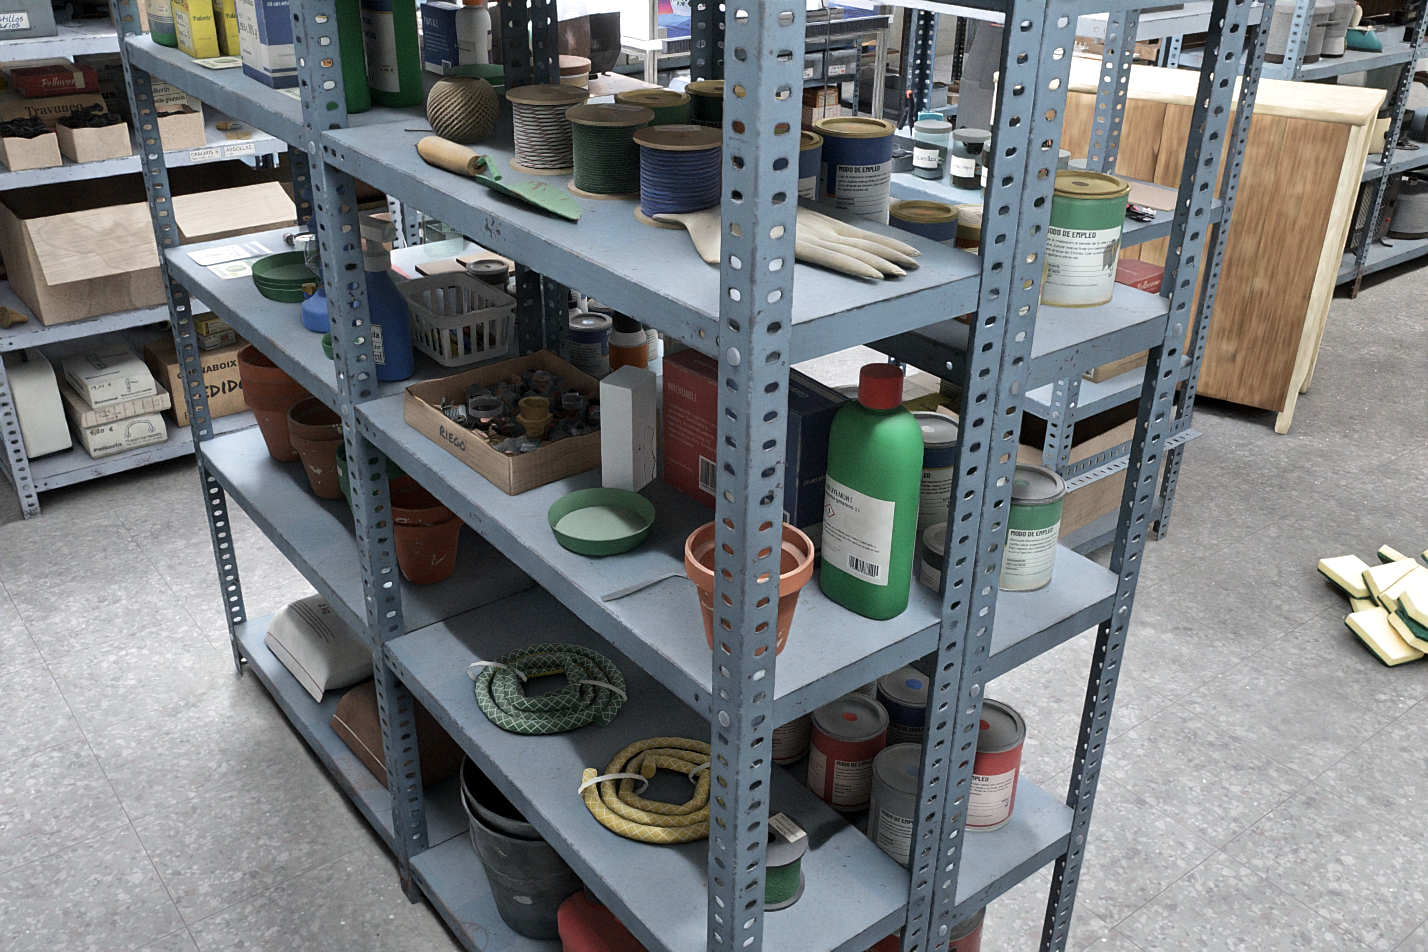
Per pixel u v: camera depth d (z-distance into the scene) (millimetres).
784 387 1026
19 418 3244
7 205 3300
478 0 2133
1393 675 2753
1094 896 2181
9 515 3269
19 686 2647
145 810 2330
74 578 3012
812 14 4912
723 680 1154
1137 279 2924
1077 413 2805
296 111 1658
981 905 1585
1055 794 2405
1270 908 2163
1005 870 1597
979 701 1394
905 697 1716
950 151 3256
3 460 3318
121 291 3206
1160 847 2286
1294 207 3547
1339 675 2750
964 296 1125
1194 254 1321
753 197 936
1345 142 3421
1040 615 1448
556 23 1696
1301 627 2909
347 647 2439
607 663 1833
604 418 1489
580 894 1755
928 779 1390
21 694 2623
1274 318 3688
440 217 1359
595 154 1300
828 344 1042
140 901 2139
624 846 1541
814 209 1296
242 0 1791
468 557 2120
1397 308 4791
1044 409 2815
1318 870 2243
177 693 2634
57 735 2511
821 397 1305
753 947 1304
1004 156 1084
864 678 1250
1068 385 2742
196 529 3221
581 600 1341
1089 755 1606
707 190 1228
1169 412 1410
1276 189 3553
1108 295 1357
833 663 1225
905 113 3403
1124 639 1547
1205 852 2277
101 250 3075
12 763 2437
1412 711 2643
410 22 1646
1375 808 2384
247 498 2287
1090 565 1546
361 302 1678
